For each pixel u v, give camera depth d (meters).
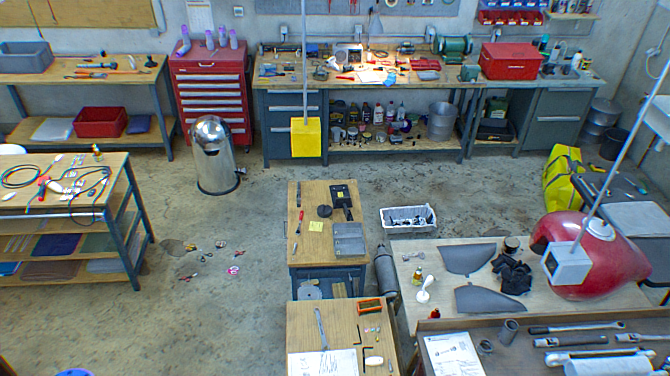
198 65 3.903
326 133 4.236
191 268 3.452
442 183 4.367
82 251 3.058
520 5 4.132
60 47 4.144
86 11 3.955
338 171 4.436
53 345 2.928
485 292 2.388
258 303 3.241
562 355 1.968
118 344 2.954
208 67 3.922
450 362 1.997
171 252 3.563
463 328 2.124
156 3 3.980
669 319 2.222
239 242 3.675
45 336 2.973
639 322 2.201
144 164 4.384
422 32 4.371
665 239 2.848
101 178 2.875
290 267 2.523
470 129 4.749
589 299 2.335
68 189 2.793
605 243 2.247
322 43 4.331
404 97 4.805
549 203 4.030
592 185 3.224
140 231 3.552
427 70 4.067
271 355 2.944
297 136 1.707
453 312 2.328
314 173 4.395
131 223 3.278
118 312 3.134
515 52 4.096
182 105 4.108
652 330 2.170
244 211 3.951
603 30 4.530
